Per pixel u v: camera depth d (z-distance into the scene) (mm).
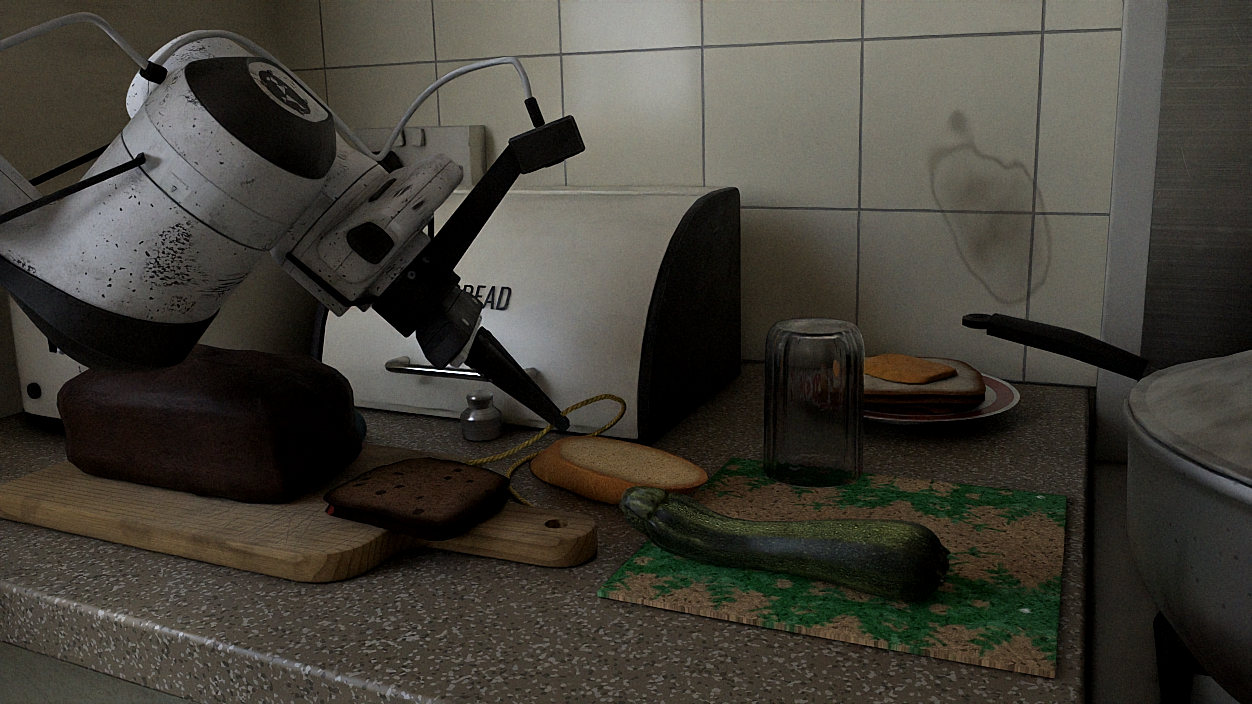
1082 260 856
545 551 555
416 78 1088
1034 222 865
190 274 510
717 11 939
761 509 622
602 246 809
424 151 1063
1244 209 756
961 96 868
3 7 851
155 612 516
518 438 782
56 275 497
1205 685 514
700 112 967
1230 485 367
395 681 449
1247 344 775
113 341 509
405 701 440
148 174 489
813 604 501
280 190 509
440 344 589
